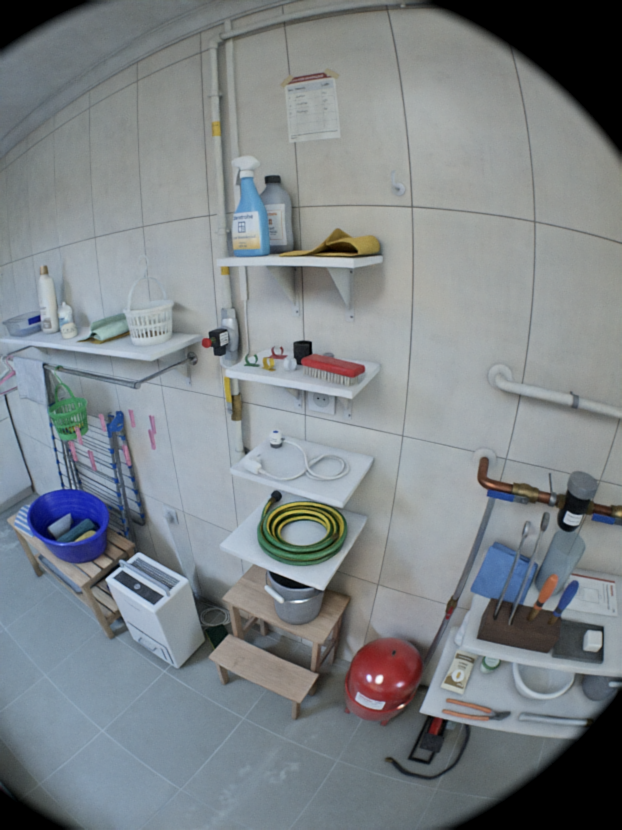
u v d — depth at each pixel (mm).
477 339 857
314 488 1030
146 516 2008
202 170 1060
